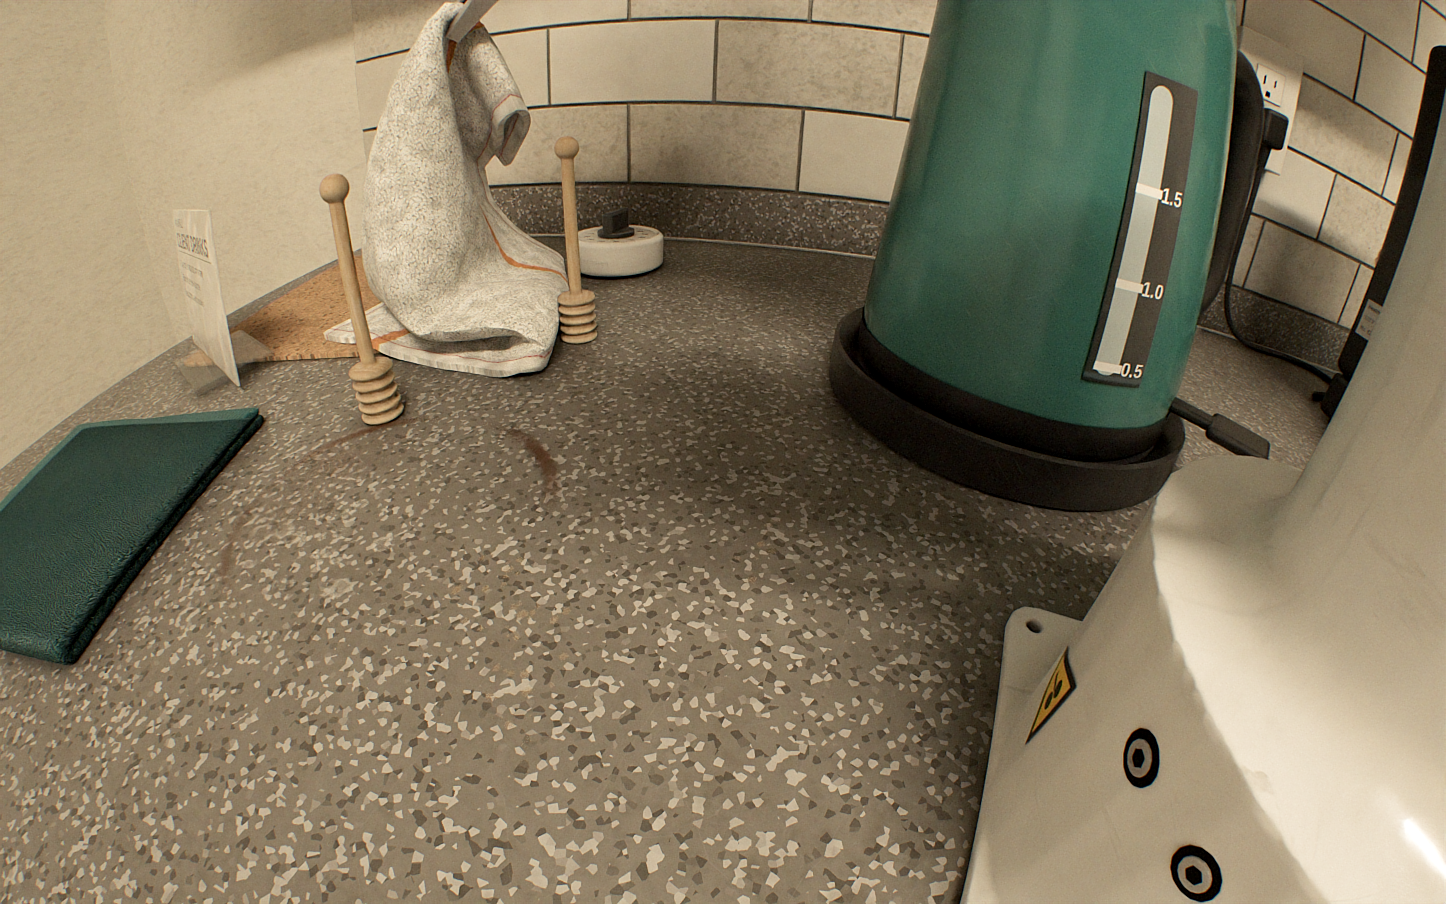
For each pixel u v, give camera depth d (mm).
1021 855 86
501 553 176
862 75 396
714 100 432
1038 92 146
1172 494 86
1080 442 196
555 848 106
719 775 122
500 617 156
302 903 85
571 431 234
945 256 194
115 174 499
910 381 225
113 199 510
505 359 278
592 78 429
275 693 126
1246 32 266
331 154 501
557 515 192
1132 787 62
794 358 299
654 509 197
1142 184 144
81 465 186
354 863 95
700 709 136
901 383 230
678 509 197
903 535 190
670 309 353
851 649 152
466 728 127
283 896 85
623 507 197
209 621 141
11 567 128
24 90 300
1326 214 342
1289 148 324
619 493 203
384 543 176
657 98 435
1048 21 132
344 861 95
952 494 210
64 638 113
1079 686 85
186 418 220
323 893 88
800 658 149
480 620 154
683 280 403
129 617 136
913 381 223
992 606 165
